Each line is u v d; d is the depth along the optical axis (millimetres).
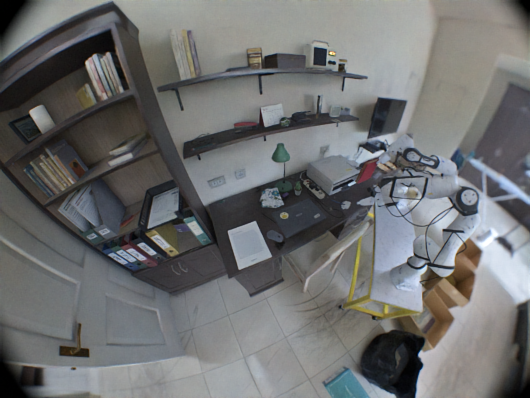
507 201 1466
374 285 758
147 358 539
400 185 1091
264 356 910
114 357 365
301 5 544
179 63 452
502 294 692
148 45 424
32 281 200
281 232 970
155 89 571
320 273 1426
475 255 1046
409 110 1747
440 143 1632
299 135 1201
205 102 742
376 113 1141
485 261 1062
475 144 2134
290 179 1375
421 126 1819
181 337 984
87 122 449
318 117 1026
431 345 635
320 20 637
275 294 1306
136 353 499
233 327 1088
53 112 313
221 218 1079
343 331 1002
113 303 586
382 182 756
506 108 1054
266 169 1276
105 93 339
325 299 1232
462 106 1137
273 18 563
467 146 2343
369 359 711
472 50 682
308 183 1229
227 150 1005
